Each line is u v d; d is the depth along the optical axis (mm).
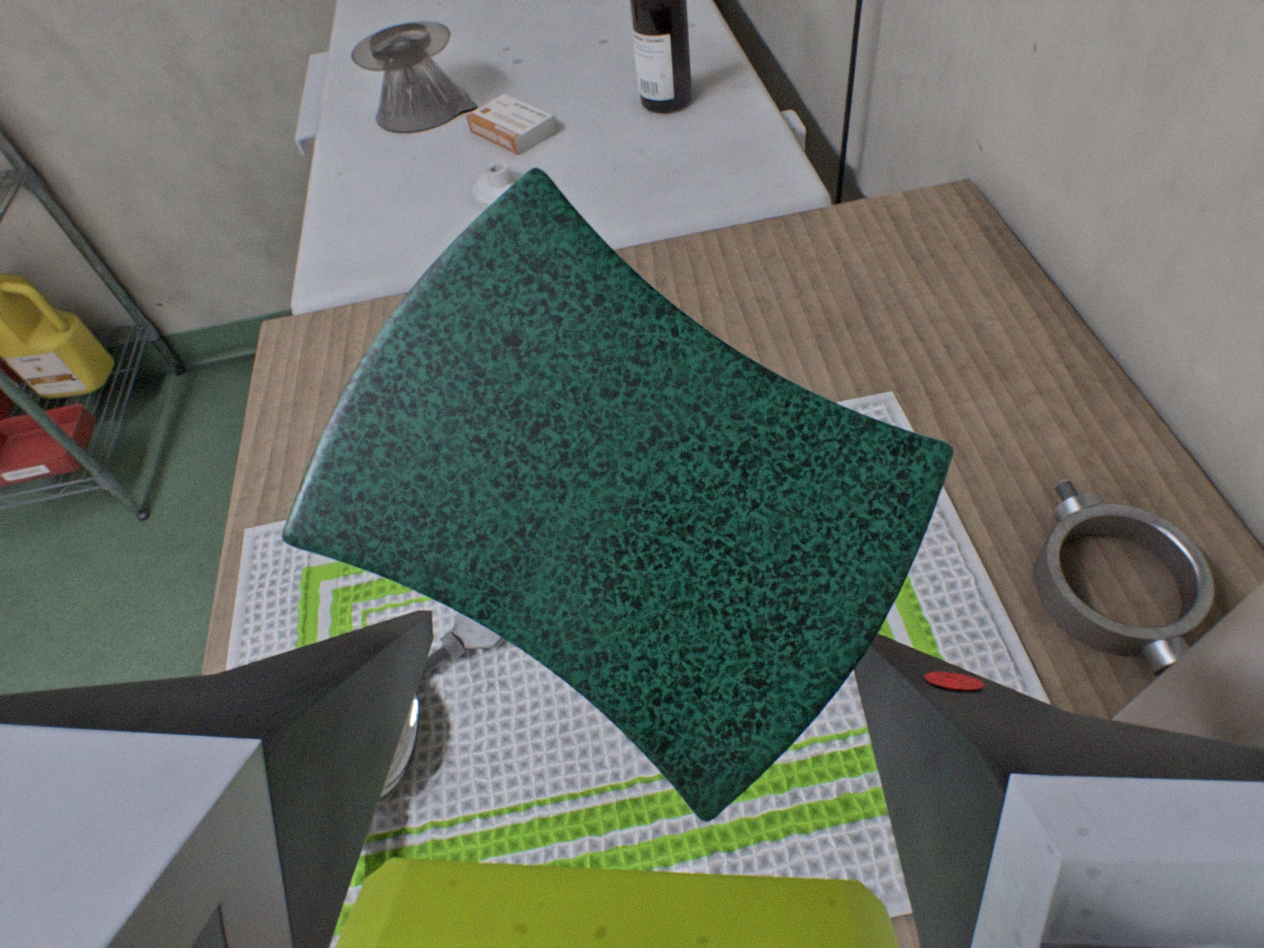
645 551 120
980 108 682
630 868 394
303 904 92
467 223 804
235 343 2007
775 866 388
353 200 854
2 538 1742
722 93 908
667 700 120
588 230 121
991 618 454
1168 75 469
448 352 120
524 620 120
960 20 682
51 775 74
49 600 1624
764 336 617
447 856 407
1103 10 510
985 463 523
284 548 538
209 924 72
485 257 120
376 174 881
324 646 116
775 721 120
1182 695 305
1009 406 550
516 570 120
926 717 103
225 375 1991
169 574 1632
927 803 101
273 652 490
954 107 725
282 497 570
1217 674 285
